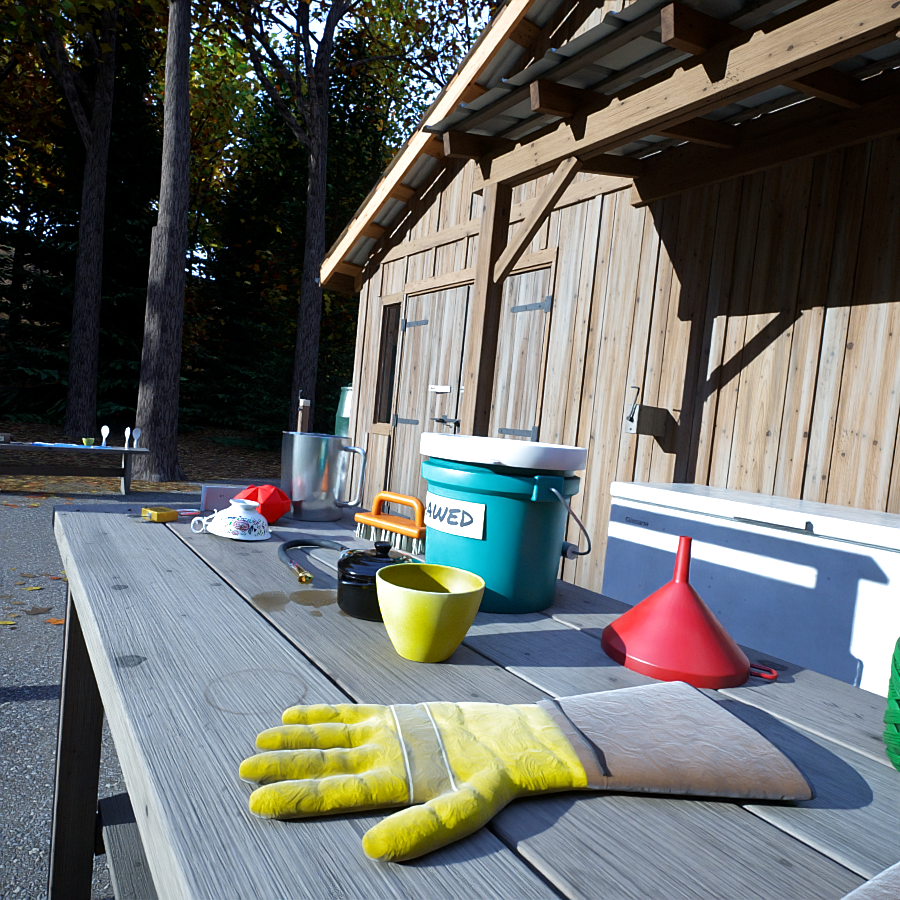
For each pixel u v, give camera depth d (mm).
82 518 968
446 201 4525
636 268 3106
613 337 3204
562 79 2019
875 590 1603
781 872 303
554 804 340
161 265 6932
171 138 6901
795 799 352
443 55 11753
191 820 299
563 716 400
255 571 757
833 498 2317
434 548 715
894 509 2157
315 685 459
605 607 748
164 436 7069
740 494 2272
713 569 1970
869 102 2250
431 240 4622
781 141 2505
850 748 444
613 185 3223
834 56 1439
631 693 446
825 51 1424
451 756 349
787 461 2460
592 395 3301
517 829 316
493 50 3690
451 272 4402
